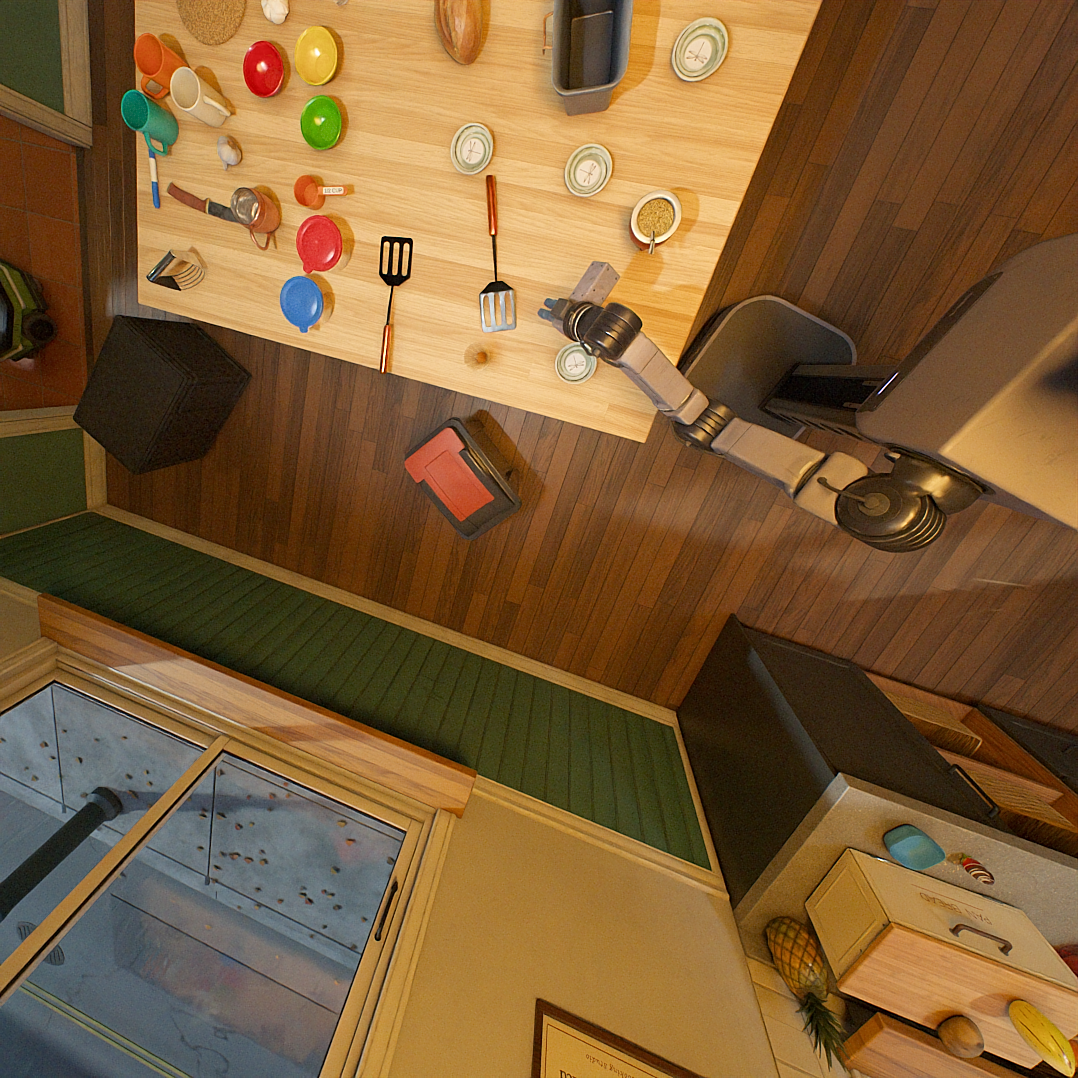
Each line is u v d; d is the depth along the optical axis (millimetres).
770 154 1531
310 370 2179
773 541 1888
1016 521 1661
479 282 1081
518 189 1005
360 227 1112
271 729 1596
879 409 669
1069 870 1085
